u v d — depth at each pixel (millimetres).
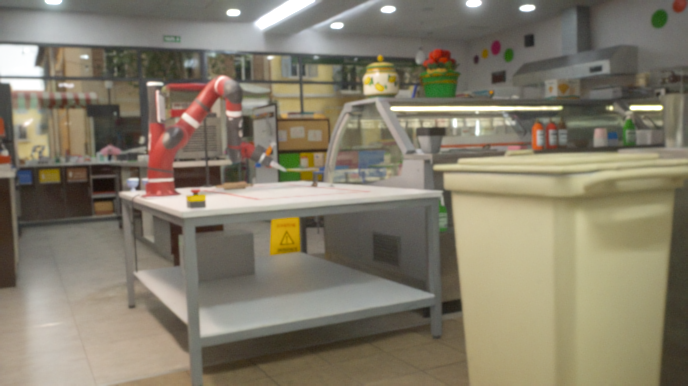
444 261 3555
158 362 2987
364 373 2744
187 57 28699
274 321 2775
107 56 27917
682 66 8704
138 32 10073
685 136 2048
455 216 1965
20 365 3015
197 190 2669
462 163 1955
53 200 9252
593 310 1643
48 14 9469
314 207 2830
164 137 3348
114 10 9700
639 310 1729
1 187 4808
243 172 10653
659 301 1765
